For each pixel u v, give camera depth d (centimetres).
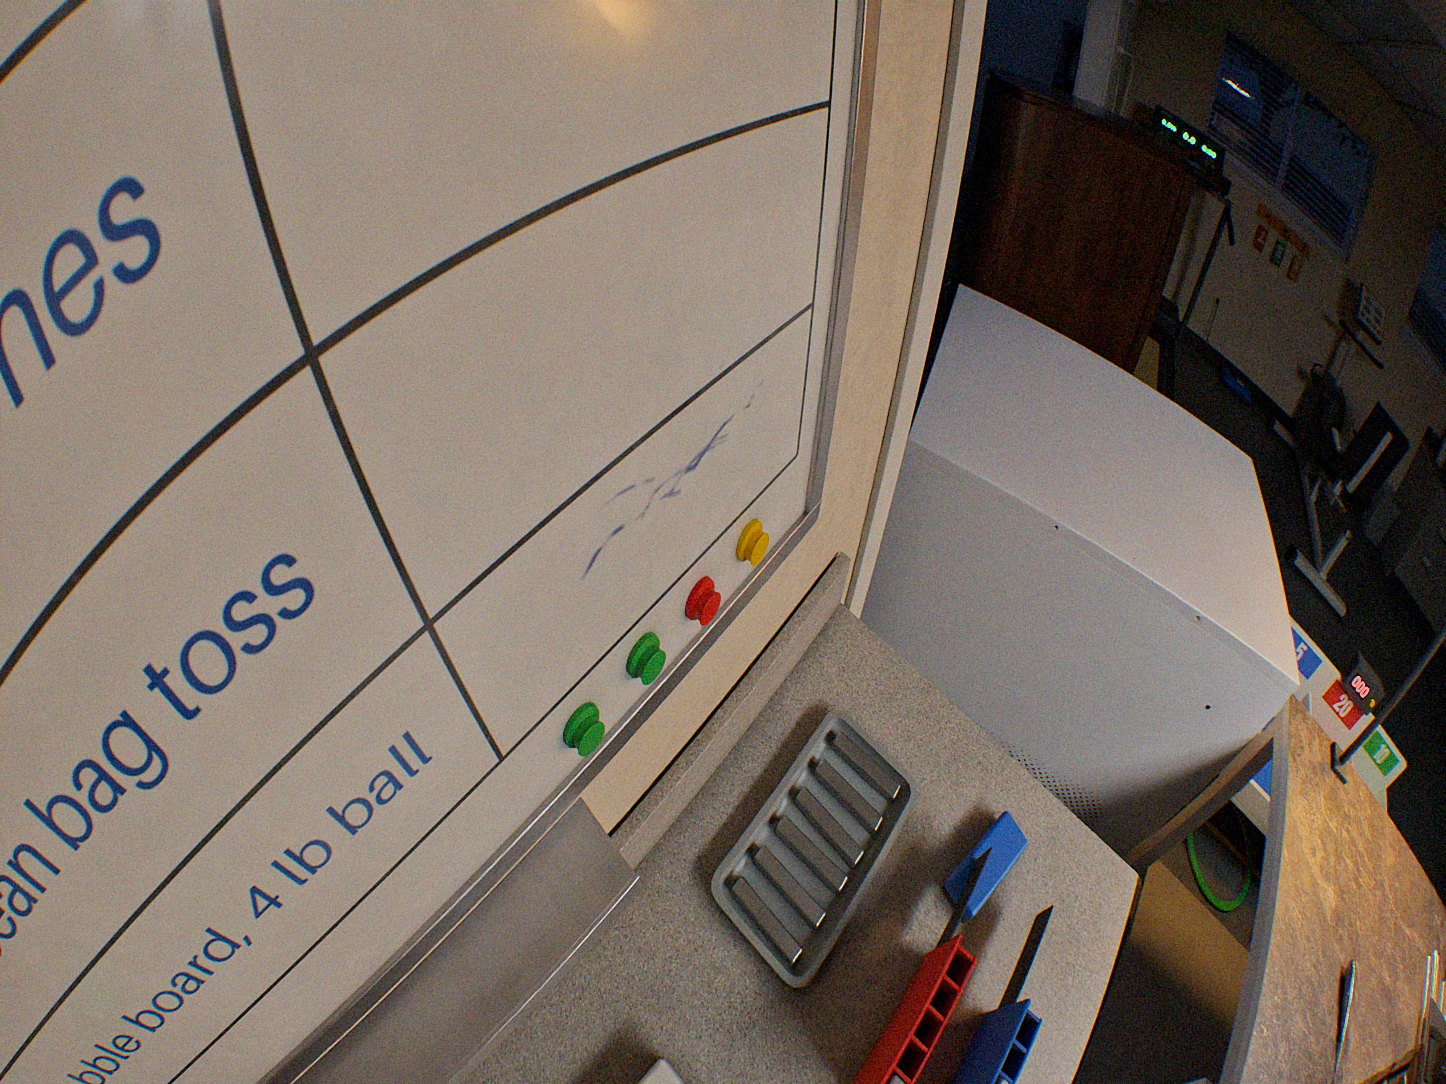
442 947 31.4
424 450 18.7
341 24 10.4
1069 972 46.4
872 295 49.9
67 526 8.3
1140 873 104.7
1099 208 154.4
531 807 34.9
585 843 36.4
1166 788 87.3
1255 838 112.7
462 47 13.5
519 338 20.1
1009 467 88.2
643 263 23.4
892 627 119.4
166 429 10.6
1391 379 148.8
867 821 59.0
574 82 16.9
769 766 65.7
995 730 114.5
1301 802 49.5
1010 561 91.0
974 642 106.0
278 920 19.9
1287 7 131.9
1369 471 130.9
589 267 21.2
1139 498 83.2
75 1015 8.9
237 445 12.8
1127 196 147.7
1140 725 86.1
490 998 29.8
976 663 108.5
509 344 19.9
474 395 19.5
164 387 10.2
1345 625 151.0
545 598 27.6
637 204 21.7
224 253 10.5
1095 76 155.0
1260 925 44.5
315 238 12.6
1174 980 82.6
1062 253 169.3
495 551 23.6
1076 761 102.2
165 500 11.2
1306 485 202.9
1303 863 43.5
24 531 6.9
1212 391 271.7
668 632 39.8
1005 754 64.0
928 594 107.8
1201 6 190.9
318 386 14.5
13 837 6.7
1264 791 94.0
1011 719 109.5
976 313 119.3
